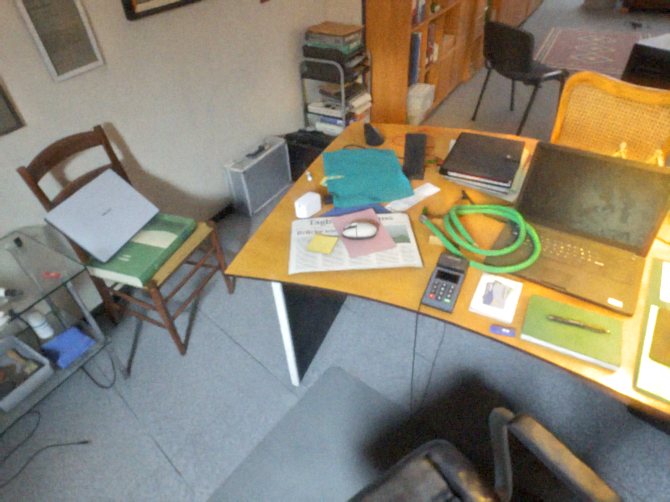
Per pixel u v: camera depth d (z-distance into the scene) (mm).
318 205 1475
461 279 1147
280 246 1353
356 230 1350
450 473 1047
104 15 1763
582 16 6065
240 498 1479
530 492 1444
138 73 1968
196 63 2231
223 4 2268
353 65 2755
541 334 1017
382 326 2019
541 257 1226
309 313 1719
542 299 1100
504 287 1150
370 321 2046
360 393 1759
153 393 1812
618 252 1225
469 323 1079
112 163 1879
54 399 1816
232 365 1898
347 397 1749
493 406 1685
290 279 1236
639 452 1523
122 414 1746
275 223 1449
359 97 3099
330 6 3009
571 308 1073
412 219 1424
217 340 2009
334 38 2669
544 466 1504
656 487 1434
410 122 3315
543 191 1313
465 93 4139
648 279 1160
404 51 2944
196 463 1578
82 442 1655
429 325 2008
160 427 1694
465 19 3820
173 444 1638
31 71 1597
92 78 1797
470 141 1673
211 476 1540
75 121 1789
